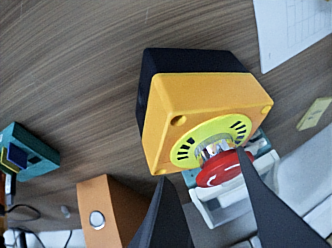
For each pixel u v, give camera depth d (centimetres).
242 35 16.3
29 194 24.8
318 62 23.0
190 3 13.1
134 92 17.1
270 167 22.8
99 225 20.0
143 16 12.9
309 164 46.0
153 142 13.0
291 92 25.4
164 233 8.1
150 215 8.6
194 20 14.2
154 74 12.4
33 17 10.1
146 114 14.3
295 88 25.1
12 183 15.4
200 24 14.5
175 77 12.3
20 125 15.3
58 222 38.5
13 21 9.6
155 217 8.4
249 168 8.0
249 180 7.4
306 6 15.7
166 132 11.1
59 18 10.9
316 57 22.1
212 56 15.5
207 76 13.1
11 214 31.0
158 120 11.7
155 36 14.2
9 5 8.8
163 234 8.0
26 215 32.2
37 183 22.9
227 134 12.8
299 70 22.6
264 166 21.7
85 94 15.6
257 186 6.9
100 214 21.0
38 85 13.5
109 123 18.7
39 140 17.2
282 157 50.6
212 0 13.4
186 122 11.0
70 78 14.2
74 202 30.0
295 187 43.5
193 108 10.7
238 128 13.0
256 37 16.9
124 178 27.3
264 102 12.4
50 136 17.5
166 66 13.1
